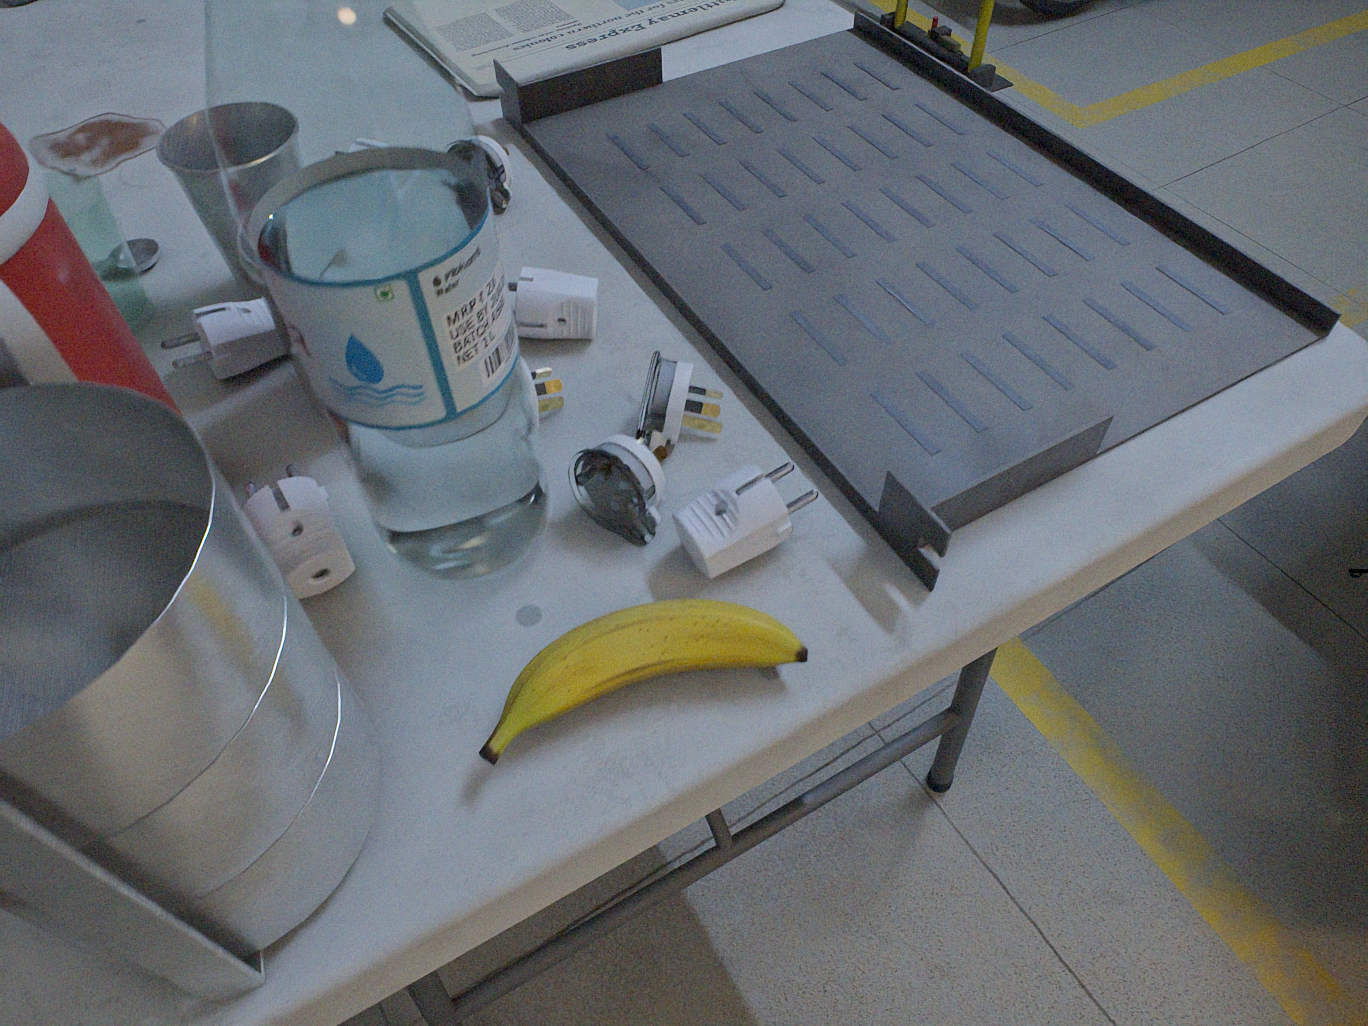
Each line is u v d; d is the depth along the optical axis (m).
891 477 0.400
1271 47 2.327
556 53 0.712
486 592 0.413
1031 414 0.474
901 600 0.407
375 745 0.350
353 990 0.323
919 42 2.293
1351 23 2.414
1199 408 0.480
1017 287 0.539
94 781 0.217
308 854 0.301
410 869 0.336
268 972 0.315
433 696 0.381
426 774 0.359
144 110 0.692
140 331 0.529
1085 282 0.542
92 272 0.356
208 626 0.229
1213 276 0.544
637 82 0.687
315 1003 0.314
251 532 0.263
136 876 0.249
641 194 0.604
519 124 0.650
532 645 0.395
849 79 0.699
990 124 0.656
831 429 0.469
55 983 0.313
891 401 0.481
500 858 0.339
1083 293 0.535
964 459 0.455
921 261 0.556
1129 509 0.438
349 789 0.317
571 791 0.354
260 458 0.465
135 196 0.618
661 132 0.653
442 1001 0.731
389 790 0.355
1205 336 0.511
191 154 0.501
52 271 0.326
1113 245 0.564
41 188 0.323
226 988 0.303
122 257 0.570
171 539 0.292
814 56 0.723
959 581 0.413
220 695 0.238
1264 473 0.469
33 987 0.312
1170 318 0.520
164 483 0.294
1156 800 1.105
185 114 0.687
